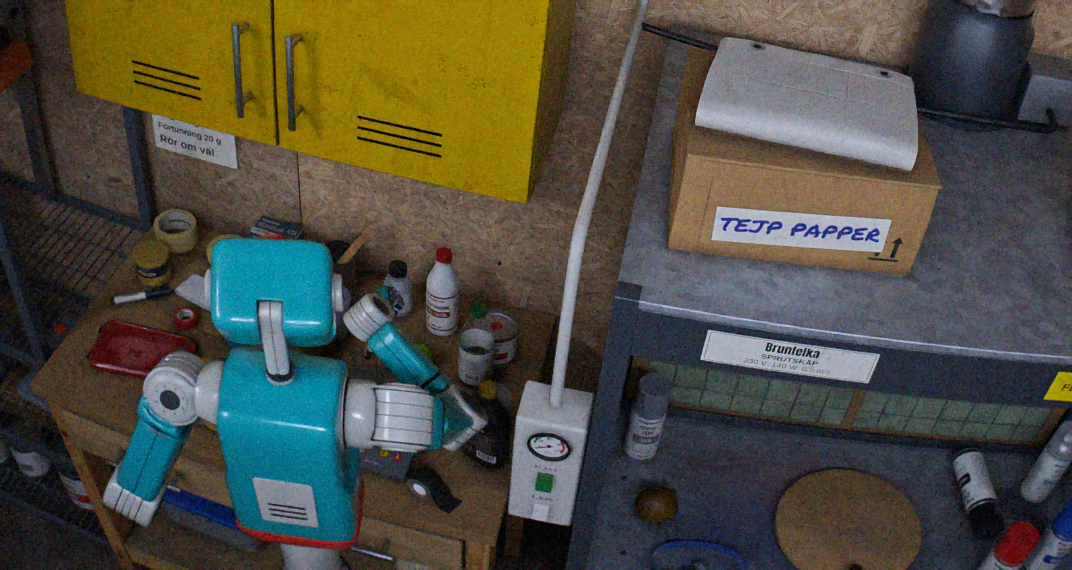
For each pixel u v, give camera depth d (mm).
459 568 1524
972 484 1666
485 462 1584
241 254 1046
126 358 1596
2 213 1409
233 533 1864
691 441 1777
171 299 1789
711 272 1121
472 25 1402
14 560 1833
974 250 1224
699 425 1818
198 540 1817
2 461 1968
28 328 1520
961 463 1724
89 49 1503
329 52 1447
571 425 1183
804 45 1685
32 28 1854
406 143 1501
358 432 1100
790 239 1136
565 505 1253
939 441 1809
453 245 1949
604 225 1886
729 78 1182
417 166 1518
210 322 1762
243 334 1018
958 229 1263
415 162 1515
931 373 1069
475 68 1432
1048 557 1481
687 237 1138
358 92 1472
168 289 1790
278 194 1949
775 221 1125
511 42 1407
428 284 1831
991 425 1797
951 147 1456
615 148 1808
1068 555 1563
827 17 1659
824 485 1672
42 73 1902
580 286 1959
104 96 1541
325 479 1077
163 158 1952
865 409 1800
